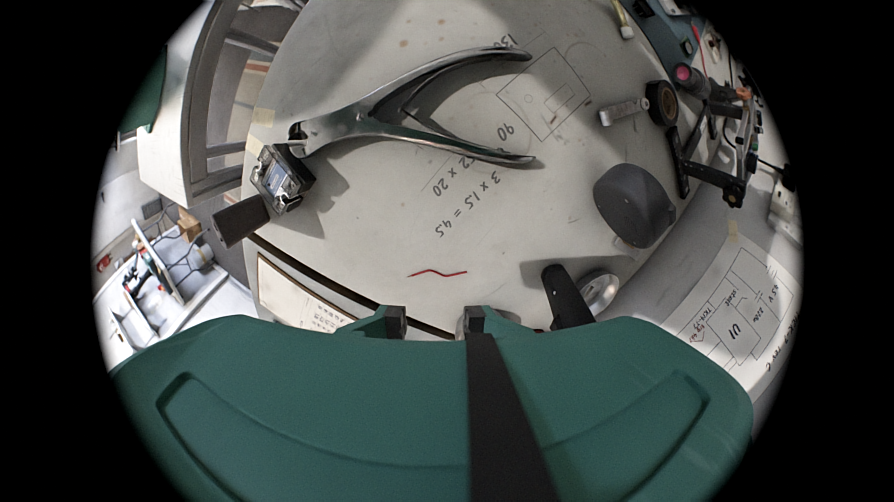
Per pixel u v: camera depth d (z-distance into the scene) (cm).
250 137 9.8
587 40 5.9
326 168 13.6
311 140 10.4
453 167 14.5
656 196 7.9
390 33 7.0
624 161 12.8
